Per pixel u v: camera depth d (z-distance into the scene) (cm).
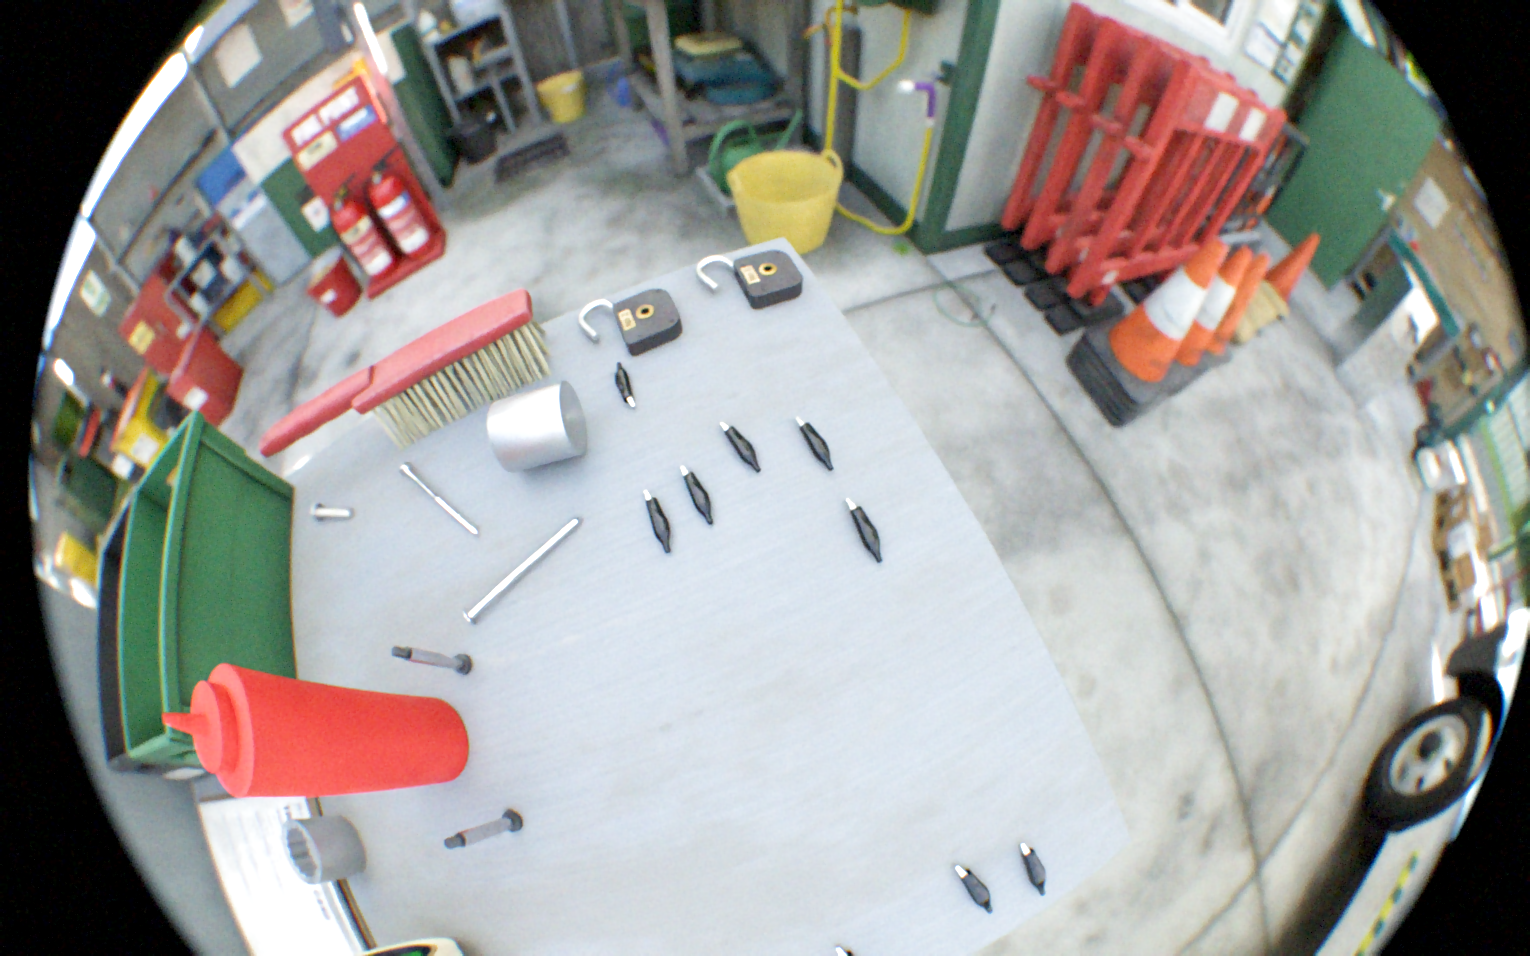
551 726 22.9
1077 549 110.0
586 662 24.5
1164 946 59.0
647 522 27.9
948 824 20.6
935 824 20.6
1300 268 137.2
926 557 26.8
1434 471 93.2
